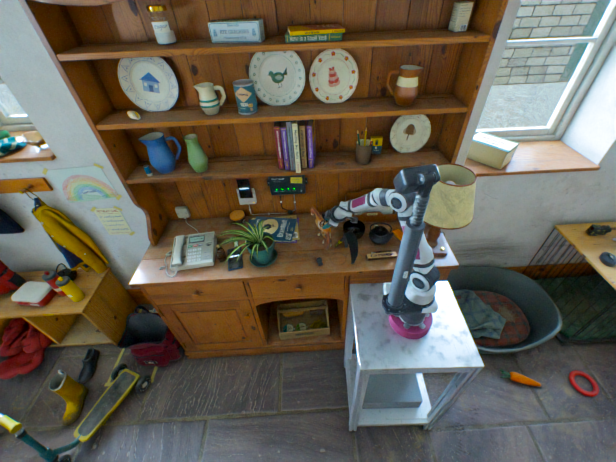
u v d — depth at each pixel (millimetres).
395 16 1125
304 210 1745
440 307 1254
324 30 1011
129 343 1864
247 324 1747
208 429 1685
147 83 1225
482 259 2194
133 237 1871
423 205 738
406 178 713
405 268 888
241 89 1144
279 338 1971
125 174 1351
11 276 1811
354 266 1439
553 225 1988
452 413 1709
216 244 1582
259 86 1245
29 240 1845
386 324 1203
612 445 1575
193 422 1713
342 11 1106
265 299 1586
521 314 2075
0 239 1827
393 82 1286
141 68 1192
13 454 1624
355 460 1563
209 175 1359
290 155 1317
